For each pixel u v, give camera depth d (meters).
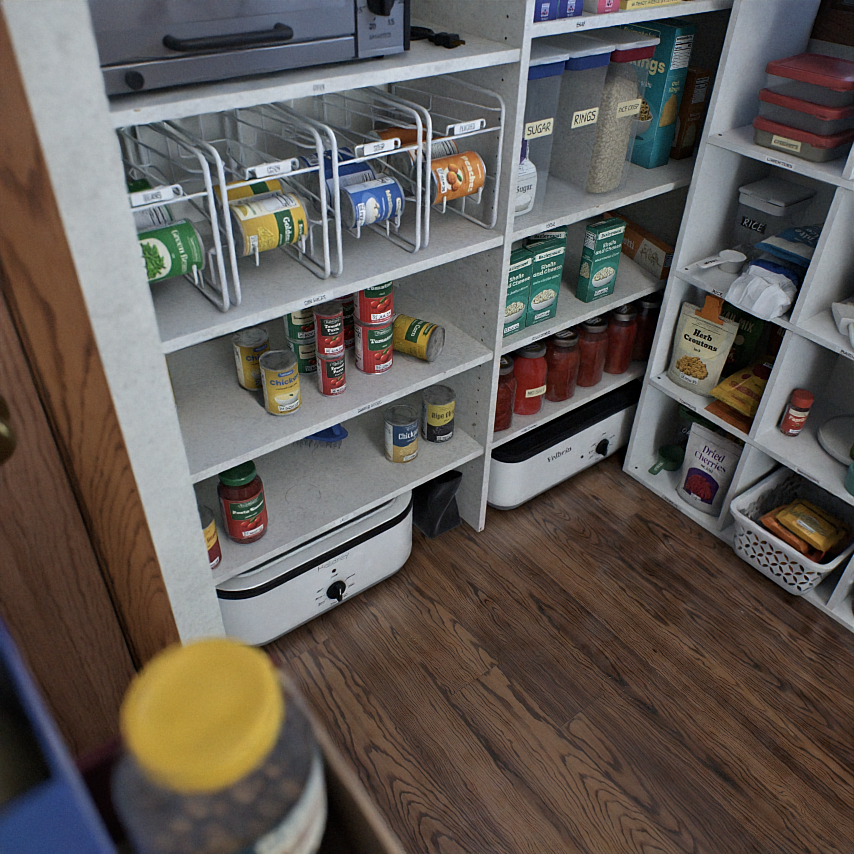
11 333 0.708
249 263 1.312
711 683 1.583
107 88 0.917
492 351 1.586
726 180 1.668
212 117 1.365
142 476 0.879
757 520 1.943
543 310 1.668
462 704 1.531
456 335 1.633
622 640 1.662
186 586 1.012
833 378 1.818
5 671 0.357
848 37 1.534
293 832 0.410
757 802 1.389
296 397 1.391
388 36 1.119
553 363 1.819
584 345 1.865
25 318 0.700
